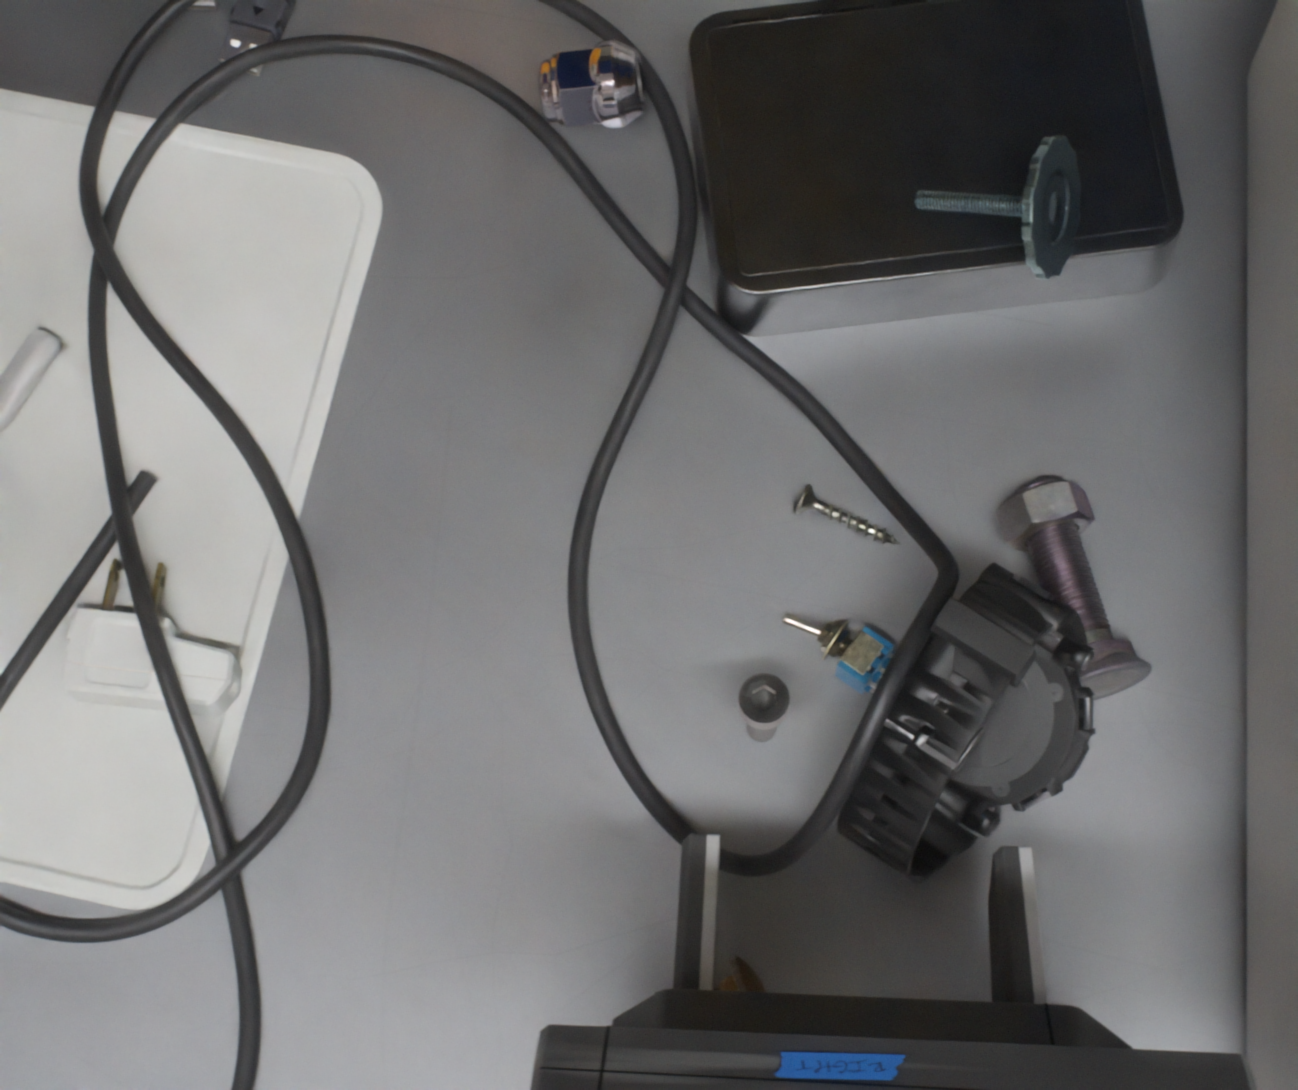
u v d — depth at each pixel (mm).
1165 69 719
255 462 679
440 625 671
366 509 682
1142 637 666
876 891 646
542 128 711
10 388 681
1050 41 691
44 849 653
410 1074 634
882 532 673
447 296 701
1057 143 651
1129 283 691
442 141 716
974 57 690
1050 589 654
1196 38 722
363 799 657
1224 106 715
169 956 645
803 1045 431
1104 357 691
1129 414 686
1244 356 691
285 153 714
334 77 723
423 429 689
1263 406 645
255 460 679
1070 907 644
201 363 695
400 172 713
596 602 672
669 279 691
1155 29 723
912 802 593
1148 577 671
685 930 571
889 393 689
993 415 687
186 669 651
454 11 729
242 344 696
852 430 686
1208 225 703
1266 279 652
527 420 689
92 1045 638
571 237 706
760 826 652
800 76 689
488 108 719
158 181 712
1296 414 604
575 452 686
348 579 676
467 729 662
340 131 718
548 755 659
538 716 663
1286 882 582
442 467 685
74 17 731
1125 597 670
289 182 711
